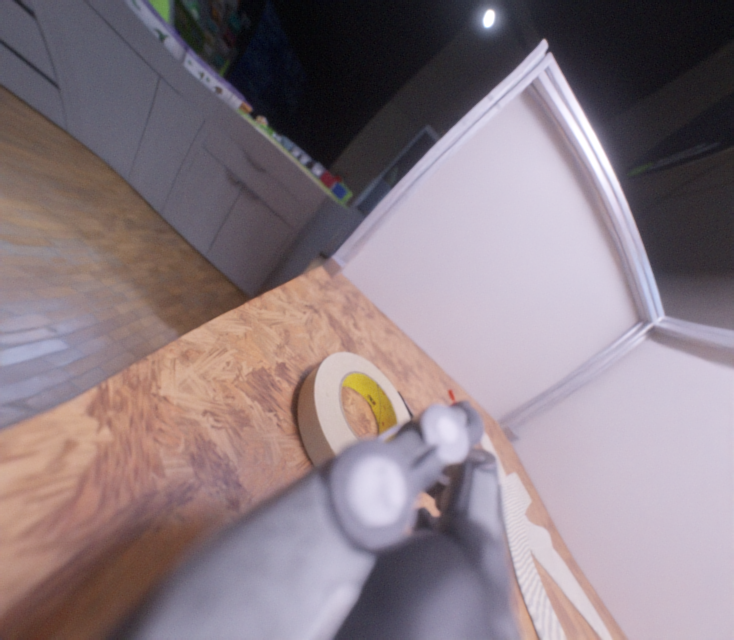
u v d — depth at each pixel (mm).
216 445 96
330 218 1399
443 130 2434
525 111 334
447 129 2424
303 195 1032
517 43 1885
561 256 446
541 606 164
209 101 842
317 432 127
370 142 2575
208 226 1124
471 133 338
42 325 452
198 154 959
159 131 900
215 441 97
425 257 478
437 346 572
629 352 486
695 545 271
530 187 396
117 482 59
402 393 301
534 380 597
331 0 3465
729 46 1356
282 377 163
